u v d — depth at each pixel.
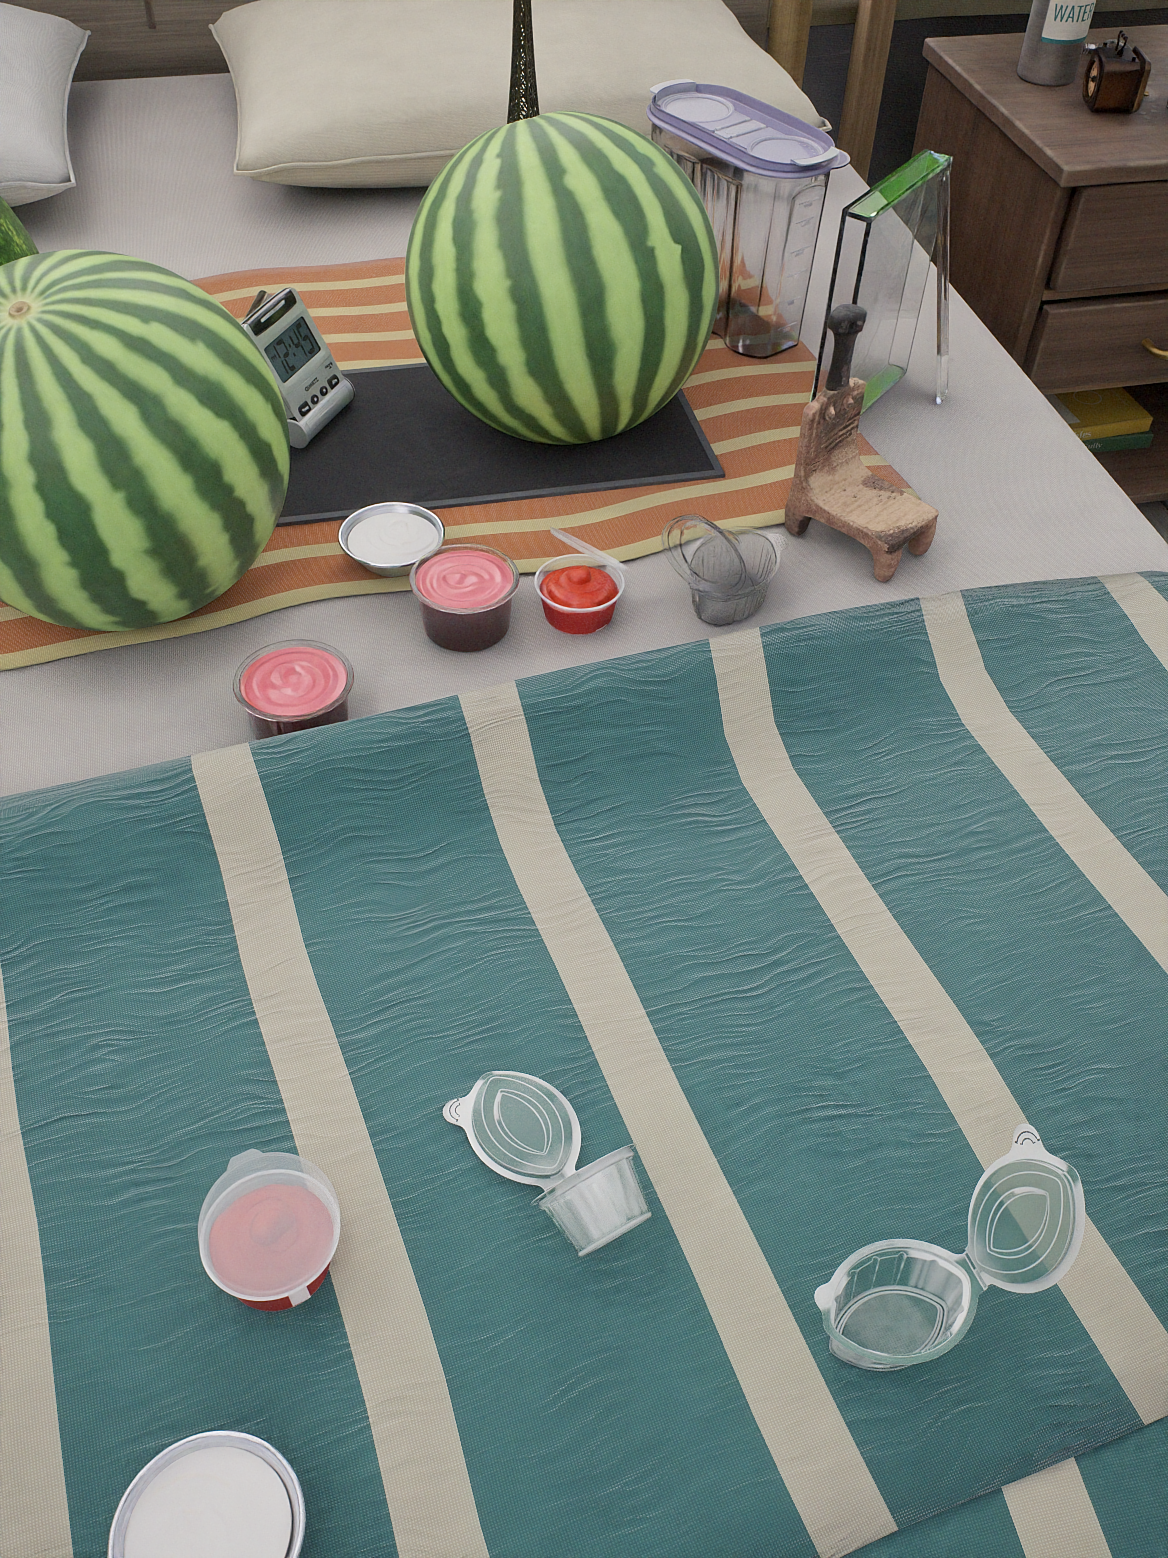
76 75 1.659
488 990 0.757
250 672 0.876
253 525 0.892
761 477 1.102
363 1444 0.594
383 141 1.354
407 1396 0.609
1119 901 0.810
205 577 0.887
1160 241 1.626
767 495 1.085
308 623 0.971
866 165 2.009
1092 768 0.884
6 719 0.898
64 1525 0.570
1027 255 1.651
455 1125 0.700
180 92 1.614
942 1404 0.611
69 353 0.800
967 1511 0.584
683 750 0.867
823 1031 0.744
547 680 0.851
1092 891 0.815
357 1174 0.680
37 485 0.805
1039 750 0.894
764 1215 0.671
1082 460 1.136
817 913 0.799
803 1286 0.647
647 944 0.781
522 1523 0.574
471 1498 0.580
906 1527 0.579
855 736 0.893
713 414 1.164
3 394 0.796
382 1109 0.705
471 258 0.974
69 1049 0.724
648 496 1.081
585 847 0.828
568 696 0.852
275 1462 0.569
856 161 2.001
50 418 0.796
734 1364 0.621
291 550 1.023
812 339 1.260
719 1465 0.592
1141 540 1.061
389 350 1.223
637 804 0.849
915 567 1.031
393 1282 0.644
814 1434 0.601
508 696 0.845
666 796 0.854
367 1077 0.718
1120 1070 0.732
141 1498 0.560
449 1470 0.588
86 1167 0.679
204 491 0.844
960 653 0.931
